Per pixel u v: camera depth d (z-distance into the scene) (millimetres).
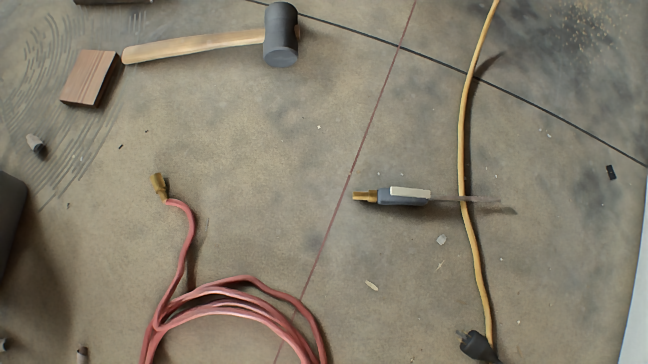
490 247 544
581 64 632
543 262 537
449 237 548
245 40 597
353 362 504
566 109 605
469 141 586
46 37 651
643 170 576
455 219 555
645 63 640
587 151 585
